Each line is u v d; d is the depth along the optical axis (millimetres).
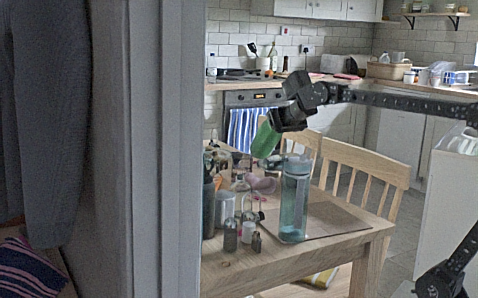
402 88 3682
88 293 1078
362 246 1283
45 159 806
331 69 4066
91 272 1024
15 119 850
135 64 650
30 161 796
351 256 1267
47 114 799
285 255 1079
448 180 2011
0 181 879
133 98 660
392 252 2644
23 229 1427
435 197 2056
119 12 633
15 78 761
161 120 684
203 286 956
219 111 3169
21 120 775
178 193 725
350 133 3940
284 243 1131
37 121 784
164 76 665
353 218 1302
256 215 1238
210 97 3113
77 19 798
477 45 3697
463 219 2005
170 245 740
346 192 3614
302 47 4125
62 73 819
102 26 755
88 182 964
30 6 750
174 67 671
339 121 3844
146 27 646
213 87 3052
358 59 4230
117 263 758
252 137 3232
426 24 4085
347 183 3832
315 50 4264
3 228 1433
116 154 702
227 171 1696
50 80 803
